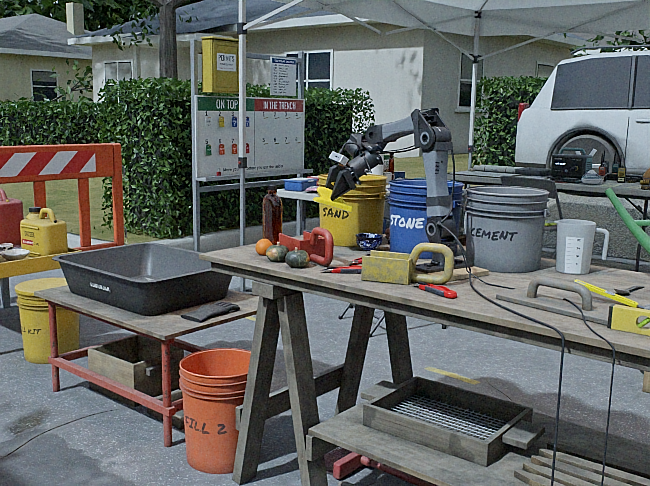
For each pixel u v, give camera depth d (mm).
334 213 2487
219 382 2448
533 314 1695
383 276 1977
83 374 3035
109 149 5201
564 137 8675
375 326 4085
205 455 2516
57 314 3537
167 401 2685
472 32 6722
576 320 1652
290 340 2202
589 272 2157
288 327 2201
